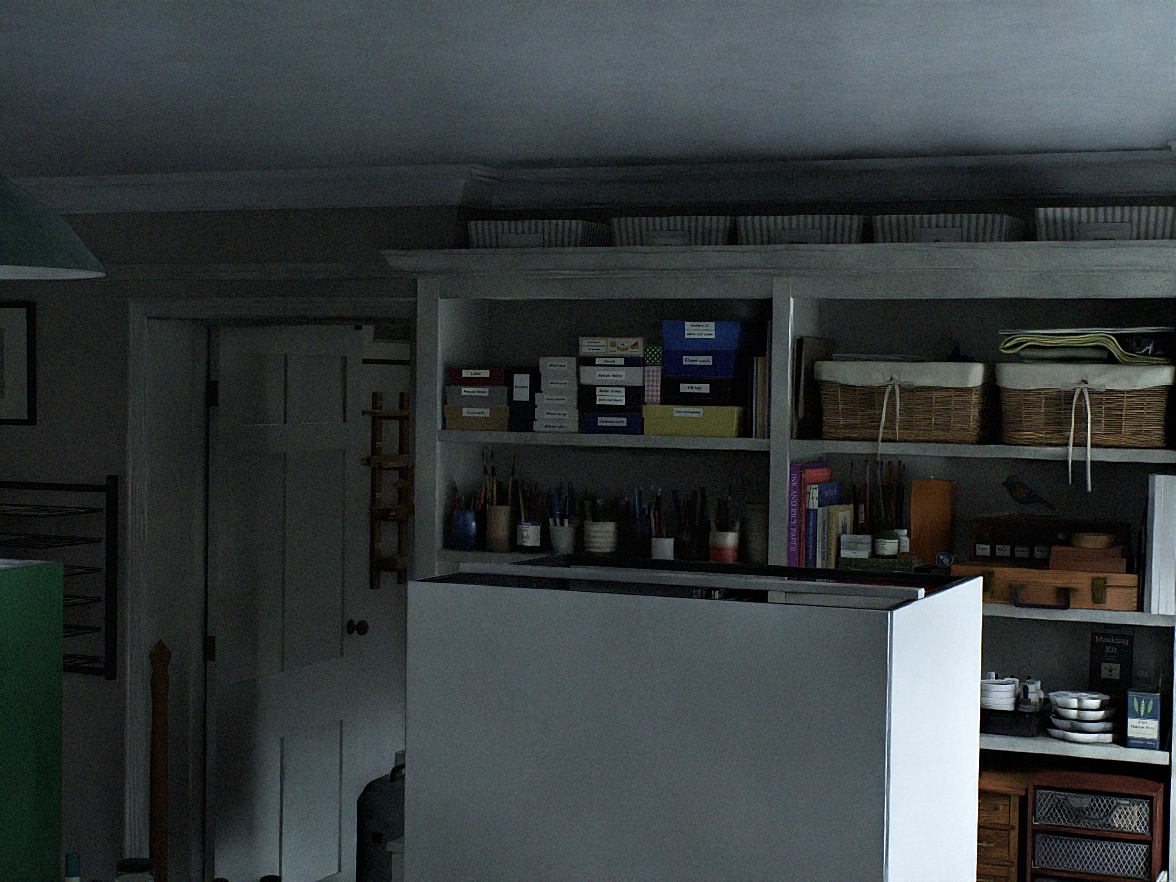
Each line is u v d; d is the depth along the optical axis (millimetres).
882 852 3104
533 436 4885
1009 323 4711
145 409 5634
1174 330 4347
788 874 3166
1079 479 4654
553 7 2923
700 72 3523
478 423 4966
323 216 5392
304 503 6366
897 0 2829
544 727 3333
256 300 5457
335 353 6494
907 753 3196
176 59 3466
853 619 3115
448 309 5052
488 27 3100
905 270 4486
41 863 3620
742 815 3195
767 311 4951
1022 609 4415
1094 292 4333
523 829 3353
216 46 3321
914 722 3233
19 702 3552
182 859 5849
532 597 3337
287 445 6242
